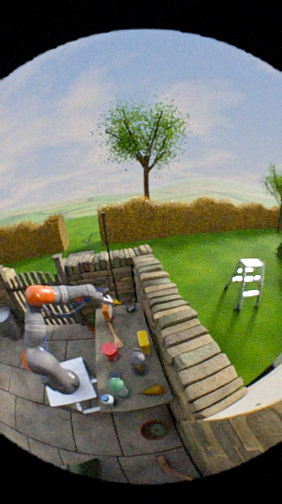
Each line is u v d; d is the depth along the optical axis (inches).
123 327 44.34
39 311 26.98
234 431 3.71
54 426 17.34
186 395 17.40
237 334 61.91
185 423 17.66
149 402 21.32
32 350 20.24
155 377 27.90
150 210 201.60
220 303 86.94
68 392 22.63
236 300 86.71
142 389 24.80
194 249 173.82
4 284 54.42
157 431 20.75
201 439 8.21
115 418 29.71
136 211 197.21
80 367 32.30
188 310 34.65
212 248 174.04
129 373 29.18
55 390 22.30
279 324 57.30
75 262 67.04
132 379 27.52
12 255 169.11
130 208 196.31
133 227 205.33
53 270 142.13
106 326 44.64
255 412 3.32
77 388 25.13
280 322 58.26
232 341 58.75
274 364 36.59
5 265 161.25
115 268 71.97
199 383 17.43
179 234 228.67
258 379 35.26
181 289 105.59
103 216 49.74
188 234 232.63
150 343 38.23
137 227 206.24
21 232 163.50
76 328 76.03
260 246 173.39
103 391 23.67
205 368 19.78
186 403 17.51
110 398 18.40
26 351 18.98
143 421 28.96
